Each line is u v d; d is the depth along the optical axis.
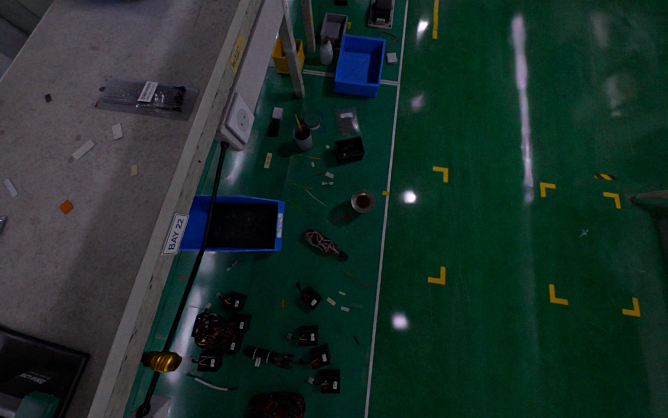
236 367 0.665
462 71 1.933
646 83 1.917
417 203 1.619
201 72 0.332
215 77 0.338
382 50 0.890
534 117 1.817
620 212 1.613
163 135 0.304
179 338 0.684
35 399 0.160
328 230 0.774
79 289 0.251
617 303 1.452
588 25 2.087
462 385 1.327
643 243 1.556
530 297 1.458
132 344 0.262
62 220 0.272
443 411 1.293
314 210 0.792
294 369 0.665
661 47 2.026
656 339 1.398
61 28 0.354
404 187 1.651
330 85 0.933
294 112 0.898
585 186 1.663
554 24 2.087
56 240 0.265
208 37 0.350
